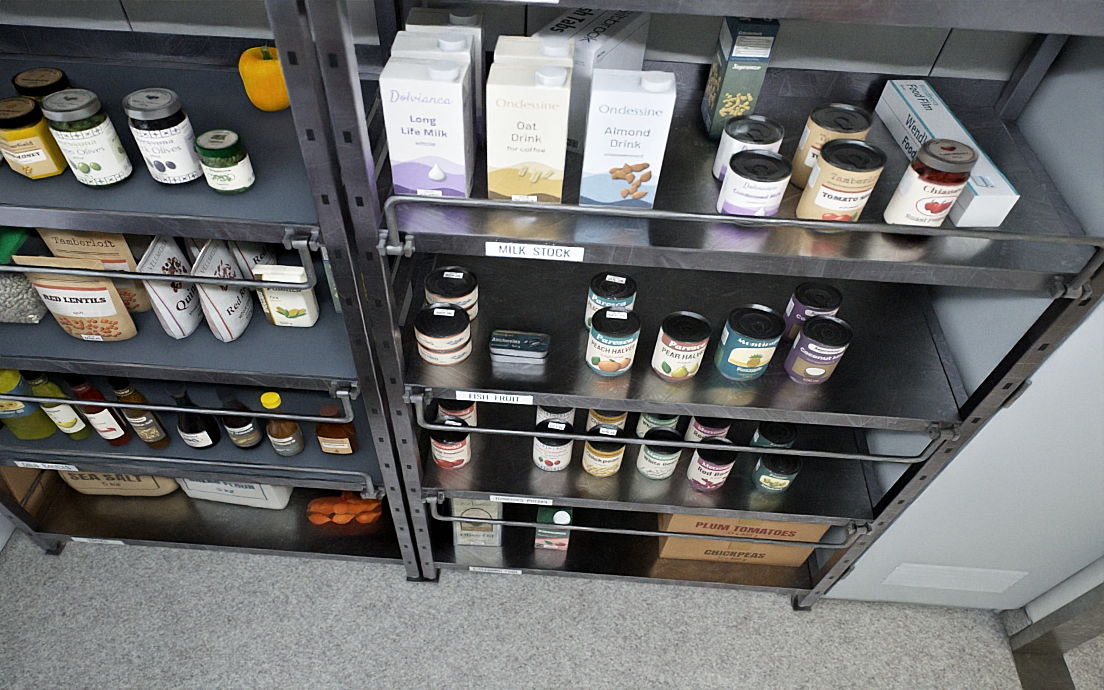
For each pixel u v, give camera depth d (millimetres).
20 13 1253
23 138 999
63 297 1241
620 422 1603
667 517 1813
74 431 1593
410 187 1018
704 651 1882
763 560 1873
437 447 1539
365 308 1151
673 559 1899
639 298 1431
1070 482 1395
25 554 2009
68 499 1969
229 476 1591
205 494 1939
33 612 1905
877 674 1855
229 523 1935
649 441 1337
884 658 1882
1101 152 1052
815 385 1297
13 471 1788
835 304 1283
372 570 2004
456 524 1813
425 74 900
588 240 995
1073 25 727
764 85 1248
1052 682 1851
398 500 1621
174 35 1250
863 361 1337
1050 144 1166
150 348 1315
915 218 985
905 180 971
